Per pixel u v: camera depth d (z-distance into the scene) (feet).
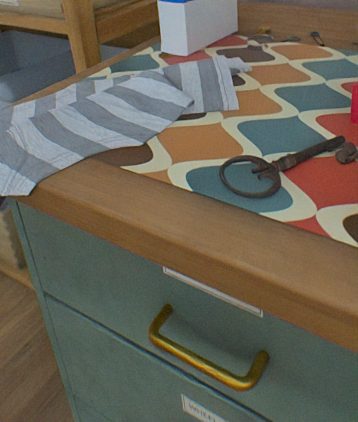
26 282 3.844
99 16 2.517
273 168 1.268
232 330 1.358
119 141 1.486
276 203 1.171
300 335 1.210
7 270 3.962
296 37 2.468
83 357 1.994
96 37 2.418
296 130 1.519
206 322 1.411
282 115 1.623
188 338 1.499
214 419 1.609
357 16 2.819
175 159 1.384
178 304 1.454
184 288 1.403
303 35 2.504
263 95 1.787
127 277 1.552
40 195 1.321
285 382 1.321
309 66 2.056
